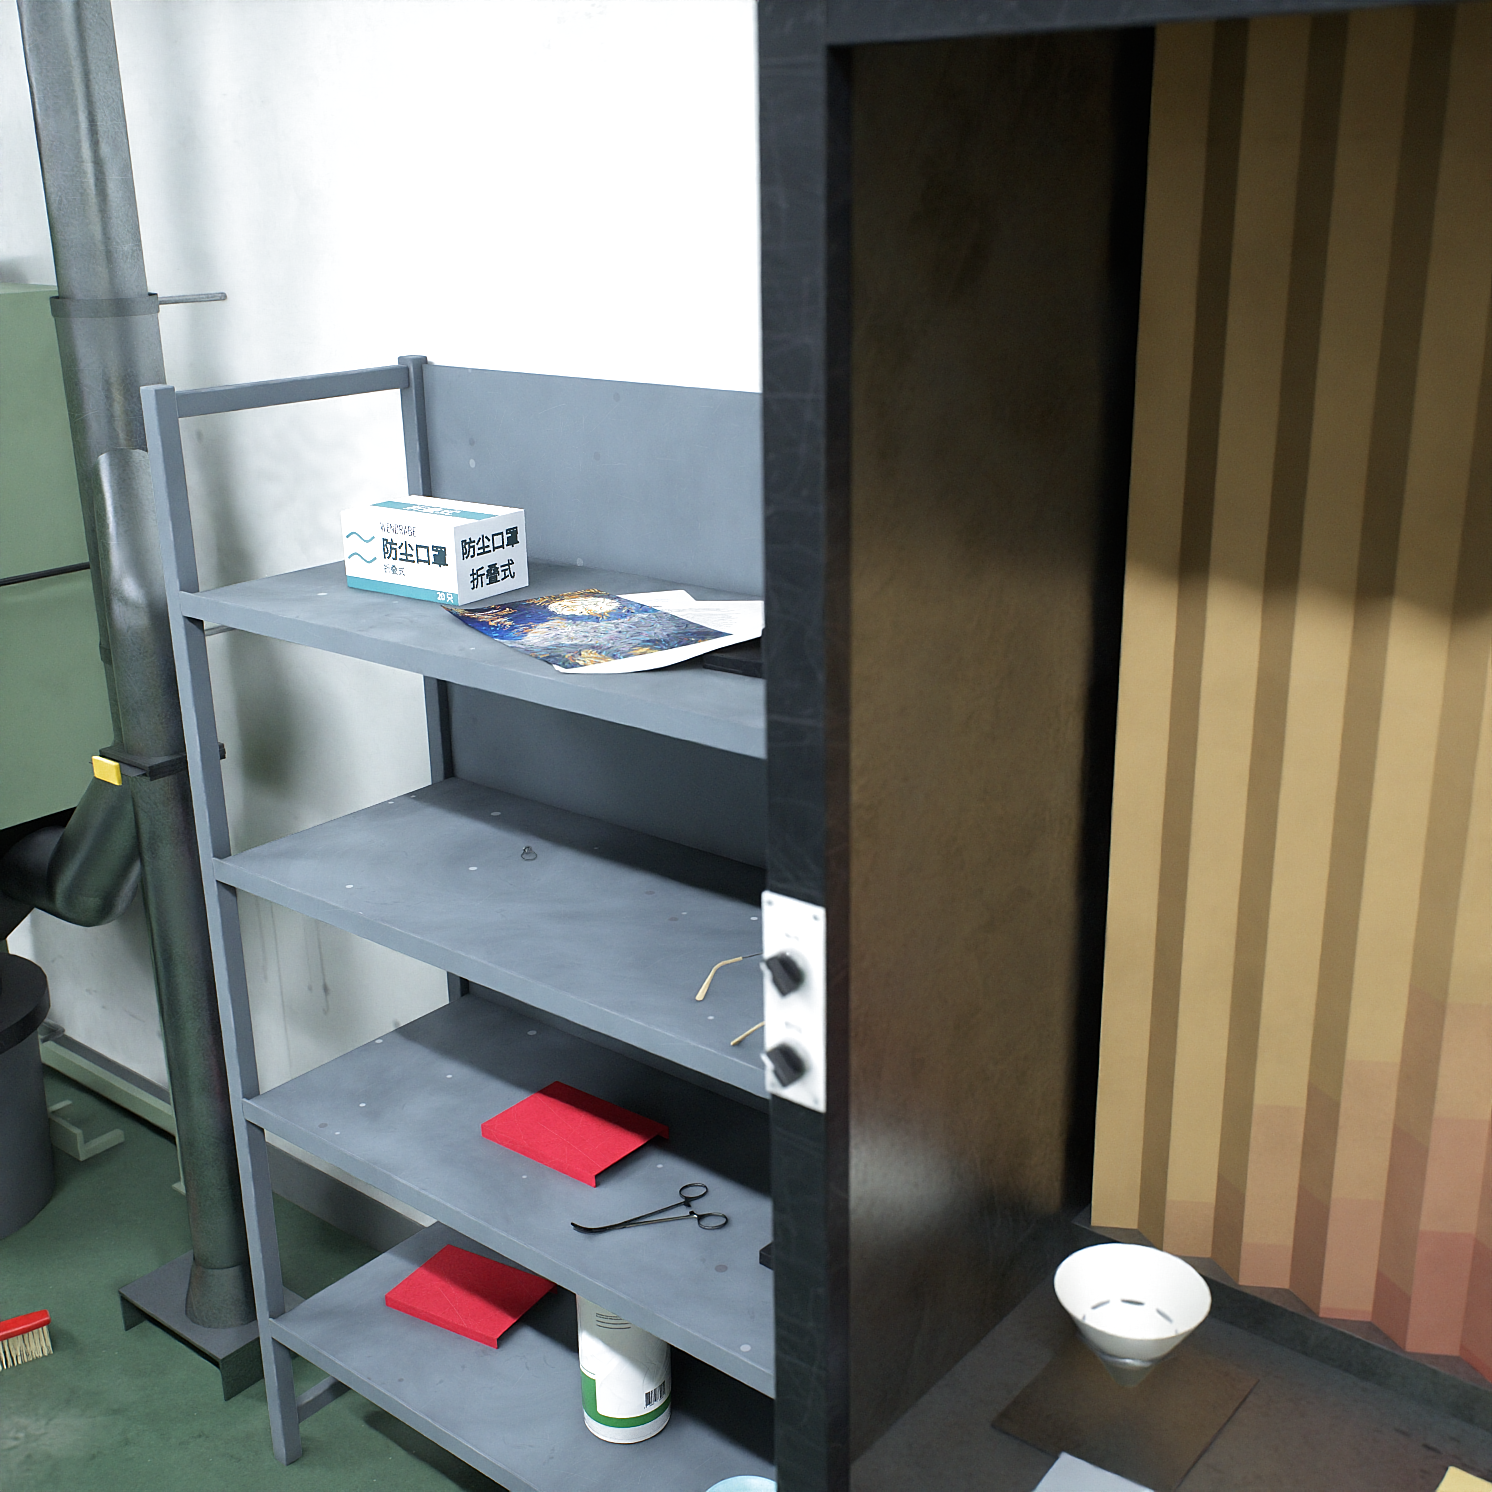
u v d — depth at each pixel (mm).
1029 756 1393
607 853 2227
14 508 2681
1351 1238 1463
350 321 2438
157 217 2661
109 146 2356
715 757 2176
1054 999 1514
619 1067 2407
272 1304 2444
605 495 2180
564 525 2240
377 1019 2849
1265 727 1396
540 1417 2249
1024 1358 1506
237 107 2473
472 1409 2266
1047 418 1314
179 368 2728
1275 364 1321
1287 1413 1436
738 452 2025
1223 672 1401
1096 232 1318
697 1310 1895
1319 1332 1489
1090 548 1407
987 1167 1474
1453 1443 1401
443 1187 2131
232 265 2575
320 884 2147
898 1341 1407
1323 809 1387
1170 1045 1521
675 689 1702
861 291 1101
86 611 2808
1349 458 1299
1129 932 1525
